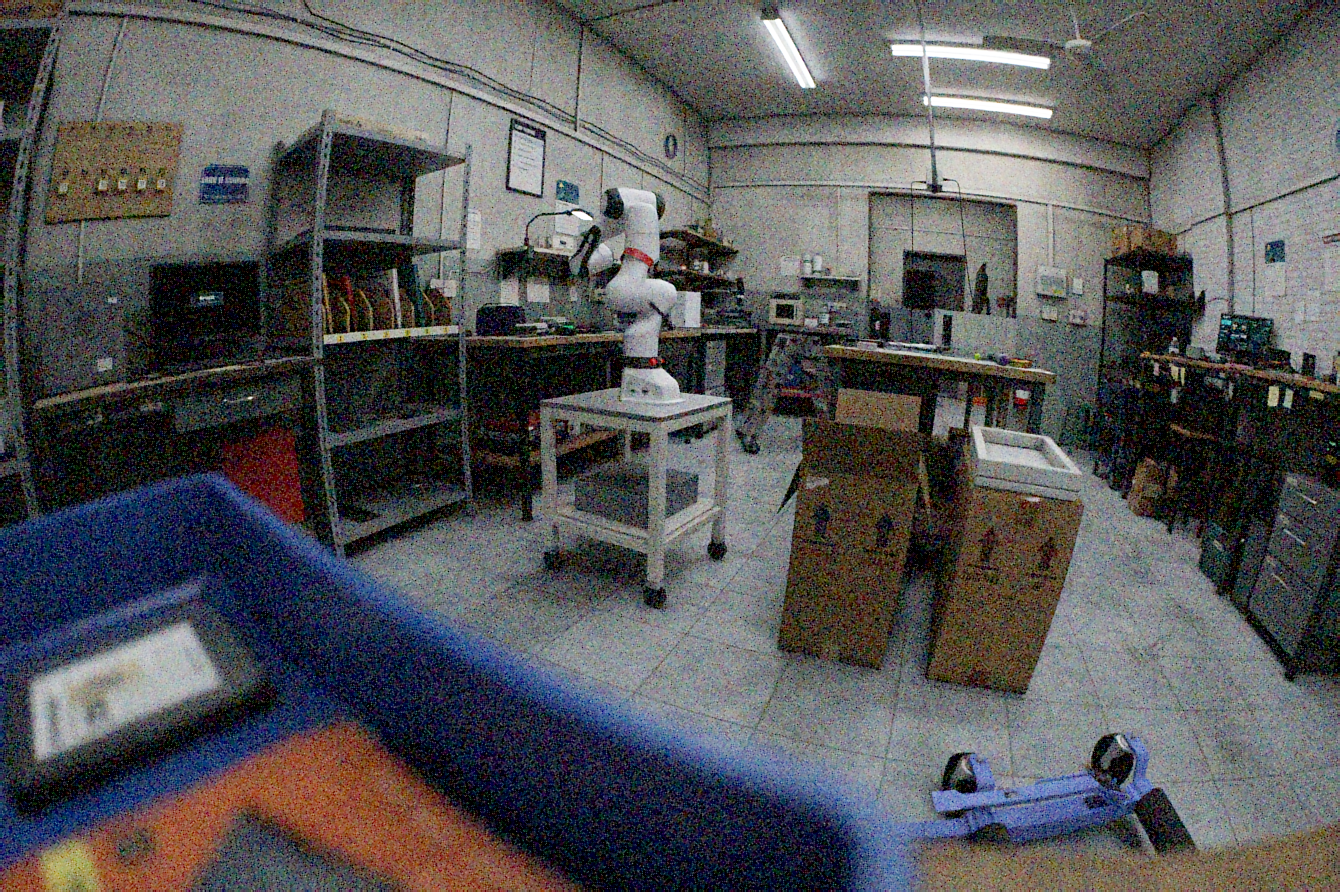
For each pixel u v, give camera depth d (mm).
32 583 95
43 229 724
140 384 877
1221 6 880
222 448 1279
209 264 1260
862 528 1225
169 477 1333
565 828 81
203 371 1043
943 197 4203
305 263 1742
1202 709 799
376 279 1803
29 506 631
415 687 98
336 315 1636
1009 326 1910
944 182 4160
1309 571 752
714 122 4923
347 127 1388
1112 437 3543
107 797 60
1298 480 883
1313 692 601
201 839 54
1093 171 3418
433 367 2483
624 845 75
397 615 98
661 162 4209
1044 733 923
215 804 64
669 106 4192
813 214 4802
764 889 62
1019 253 3993
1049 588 1020
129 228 1032
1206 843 434
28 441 762
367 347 2108
